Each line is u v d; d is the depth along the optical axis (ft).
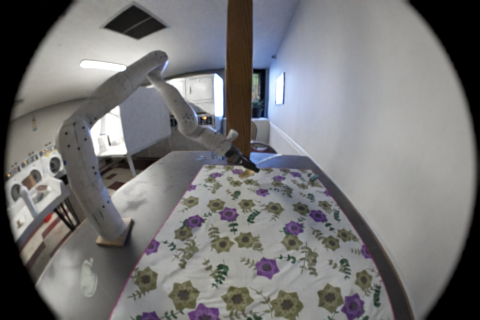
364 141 1.222
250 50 1.606
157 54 1.049
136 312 0.356
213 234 1.064
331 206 1.345
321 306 0.463
